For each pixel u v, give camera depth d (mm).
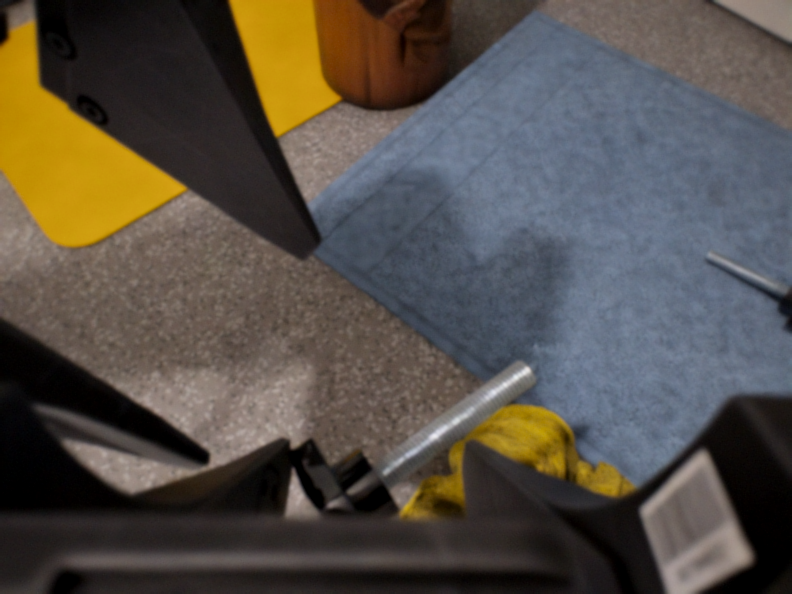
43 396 87
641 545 59
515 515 102
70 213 403
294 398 338
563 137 431
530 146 427
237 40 117
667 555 53
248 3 517
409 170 417
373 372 345
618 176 412
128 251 390
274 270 381
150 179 417
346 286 375
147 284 377
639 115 442
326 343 355
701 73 470
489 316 358
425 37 406
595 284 369
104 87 131
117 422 99
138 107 132
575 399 331
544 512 86
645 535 58
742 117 440
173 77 120
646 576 58
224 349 354
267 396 338
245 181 140
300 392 339
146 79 124
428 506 286
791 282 368
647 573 58
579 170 415
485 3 518
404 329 359
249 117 123
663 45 488
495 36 496
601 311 359
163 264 384
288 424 330
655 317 357
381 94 437
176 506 76
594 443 318
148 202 407
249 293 373
